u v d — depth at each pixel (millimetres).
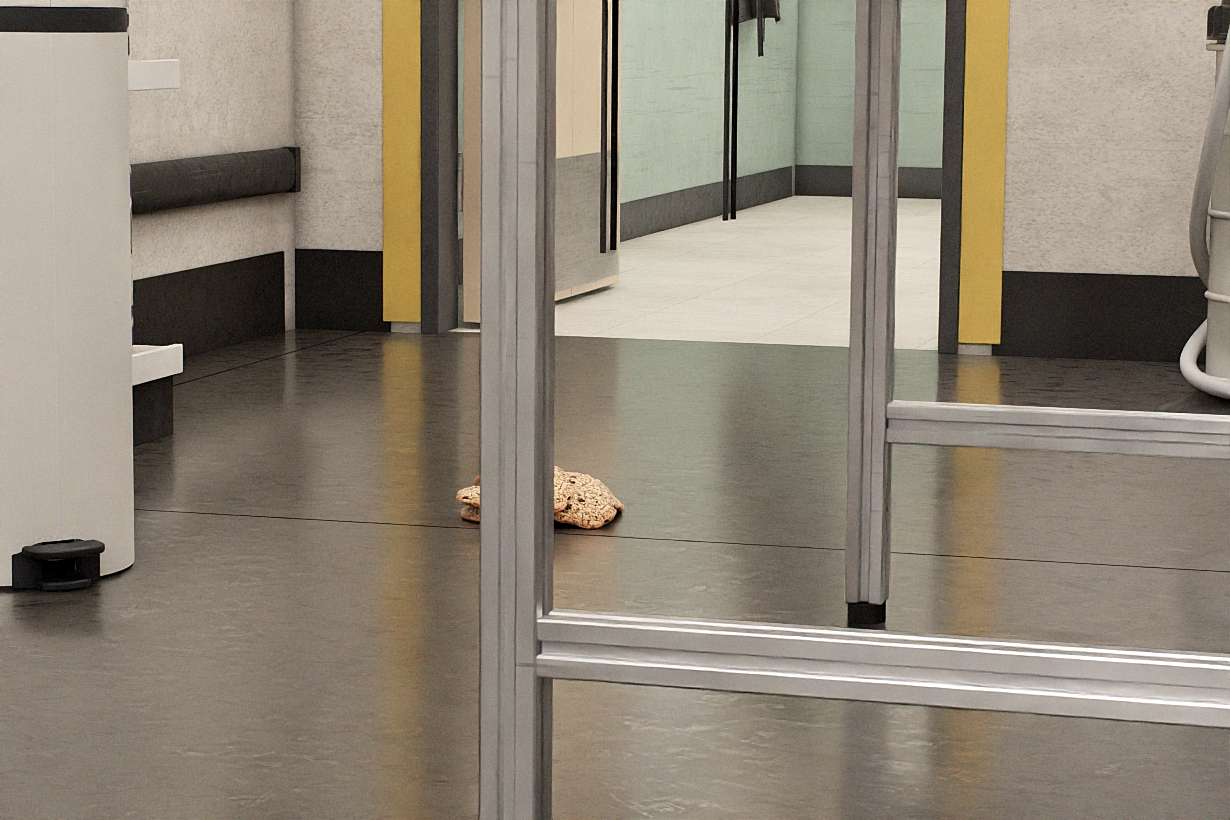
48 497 3118
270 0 5478
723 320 5875
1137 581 3212
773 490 3799
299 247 5644
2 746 2458
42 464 3110
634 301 6242
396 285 5597
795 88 9800
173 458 4025
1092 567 3291
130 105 4923
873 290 2940
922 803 2304
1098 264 5245
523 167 1860
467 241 5664
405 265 5587
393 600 3074
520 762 1910
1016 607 3066
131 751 2444
